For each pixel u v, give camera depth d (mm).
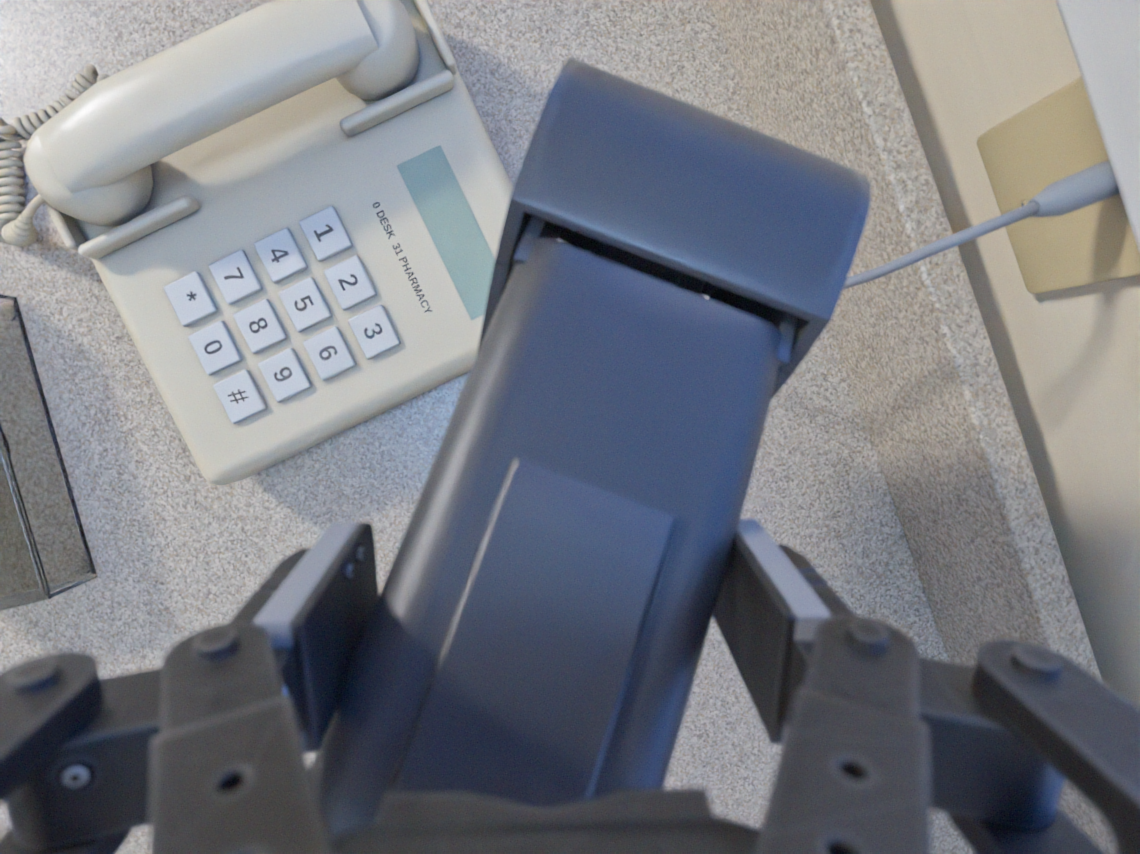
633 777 100
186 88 262
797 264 121
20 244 324
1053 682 73
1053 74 218
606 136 119
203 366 313
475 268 318
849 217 122
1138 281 218
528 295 116
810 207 121
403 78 299
